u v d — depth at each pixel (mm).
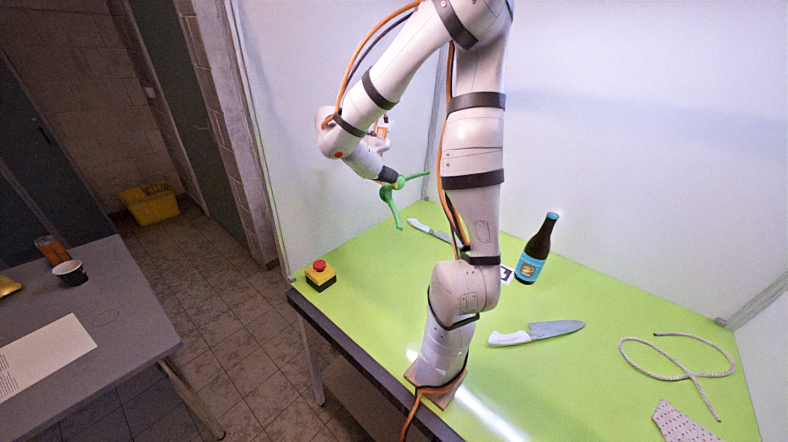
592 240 937
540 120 894
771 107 598
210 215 2655
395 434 1084
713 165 688
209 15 1250
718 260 752
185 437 1223
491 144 378
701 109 664
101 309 901
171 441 1209
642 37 679
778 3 545
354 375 1266
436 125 1148
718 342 748
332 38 663
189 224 2560
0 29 1743
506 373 645
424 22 369
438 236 1073
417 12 375
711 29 608
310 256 913
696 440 548
